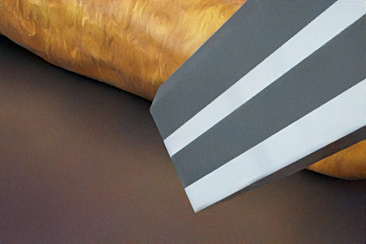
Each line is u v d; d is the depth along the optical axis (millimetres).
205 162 56
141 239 110
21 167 122
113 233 109
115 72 160
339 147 58
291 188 143
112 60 156
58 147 133
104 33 151
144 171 133
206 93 53
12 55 174
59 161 128
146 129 153
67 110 151
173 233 114
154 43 147
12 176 118
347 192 149
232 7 146
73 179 123
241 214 127
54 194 116
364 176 148
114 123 151
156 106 60
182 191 129
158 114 60
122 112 158
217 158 54
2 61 168
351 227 134
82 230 108
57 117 146
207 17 143
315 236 126
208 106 53
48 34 161
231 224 122
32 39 164
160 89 61
